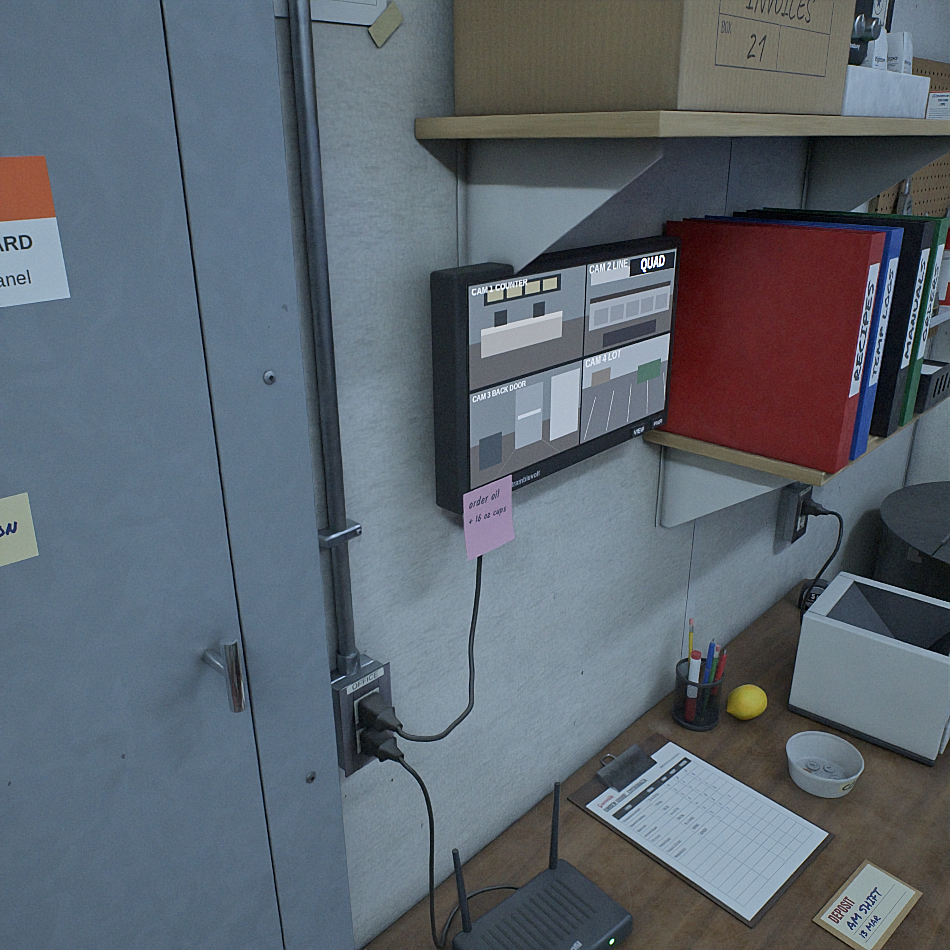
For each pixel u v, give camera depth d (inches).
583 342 38.00
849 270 38.80
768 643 66.64
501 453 35.77
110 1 17.60
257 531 23.98
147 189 19.20
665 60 25.08
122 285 19.36
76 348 18.97
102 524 20.50
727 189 49.06
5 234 17.29
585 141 29.51
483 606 42.22
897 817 49.43
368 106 29.70
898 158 52.13
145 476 21.00
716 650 54.34
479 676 43.52
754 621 69.76
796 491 66.64
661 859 46.70
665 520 53.00
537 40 27.95
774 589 71.81
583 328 37.73
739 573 65.25
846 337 39.75
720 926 42.79
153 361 20.38
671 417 47.78
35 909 21.80
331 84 28.40
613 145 28.79
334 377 30.76
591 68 26.86
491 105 30.04
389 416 34.27
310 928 30.13
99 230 18.67
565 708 50.88
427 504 37.28
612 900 42.65
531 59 28.33
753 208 52.00
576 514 46.25
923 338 47.25
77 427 19.44
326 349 30.18
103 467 20.15
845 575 60.60
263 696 25.72
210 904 26.26
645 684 58.12
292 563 25.22
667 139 43.45
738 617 67.45
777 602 72.46
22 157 17.15
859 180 54.07
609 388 40.49
